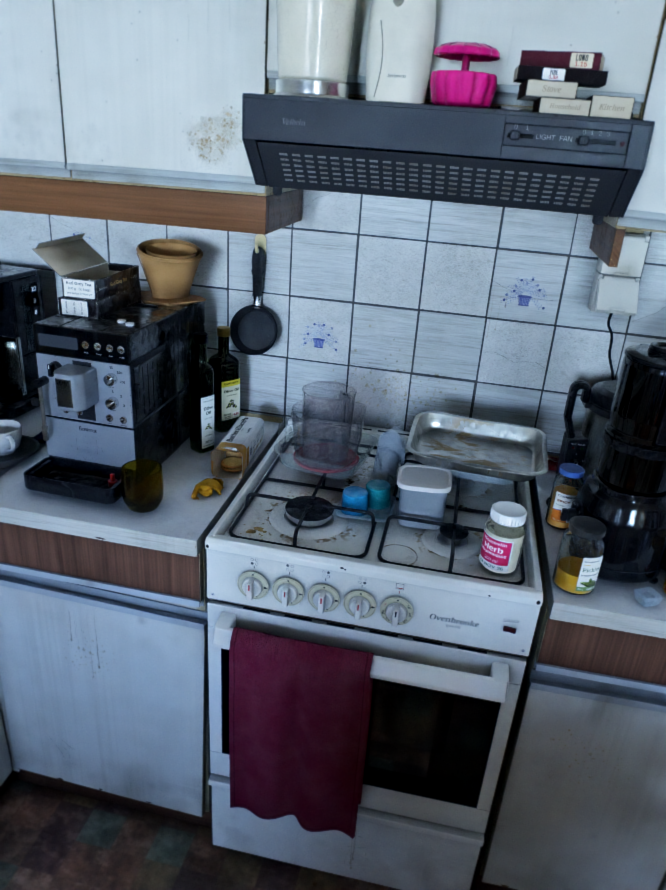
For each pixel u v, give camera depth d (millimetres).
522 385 1618
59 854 1584
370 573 1182
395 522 1349
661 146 1090
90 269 1432
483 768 1317
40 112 1268
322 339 1671
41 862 1564
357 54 1127
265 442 1655
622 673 1199
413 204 1505
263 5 1125
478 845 1386
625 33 1041
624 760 1275
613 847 1369
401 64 1034
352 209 1535
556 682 1252
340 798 1341
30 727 1581
